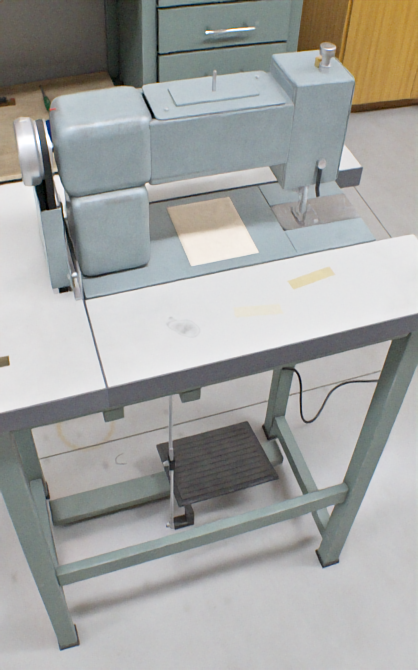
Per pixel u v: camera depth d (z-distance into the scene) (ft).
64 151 2.749
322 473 5.957
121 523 5.560
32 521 3.485
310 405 6.437
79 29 8.939
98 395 2.836
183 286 3.236
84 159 2.788
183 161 2.976
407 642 4.994
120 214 3.016
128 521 5.575
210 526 4.349
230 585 5.254
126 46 8.434
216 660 4.866
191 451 5.657
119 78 9.238
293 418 6.331
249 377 6.626
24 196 3.639
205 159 3.006
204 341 3.016
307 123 3.046
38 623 4.975
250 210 3.637
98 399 2.855
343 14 8.669
